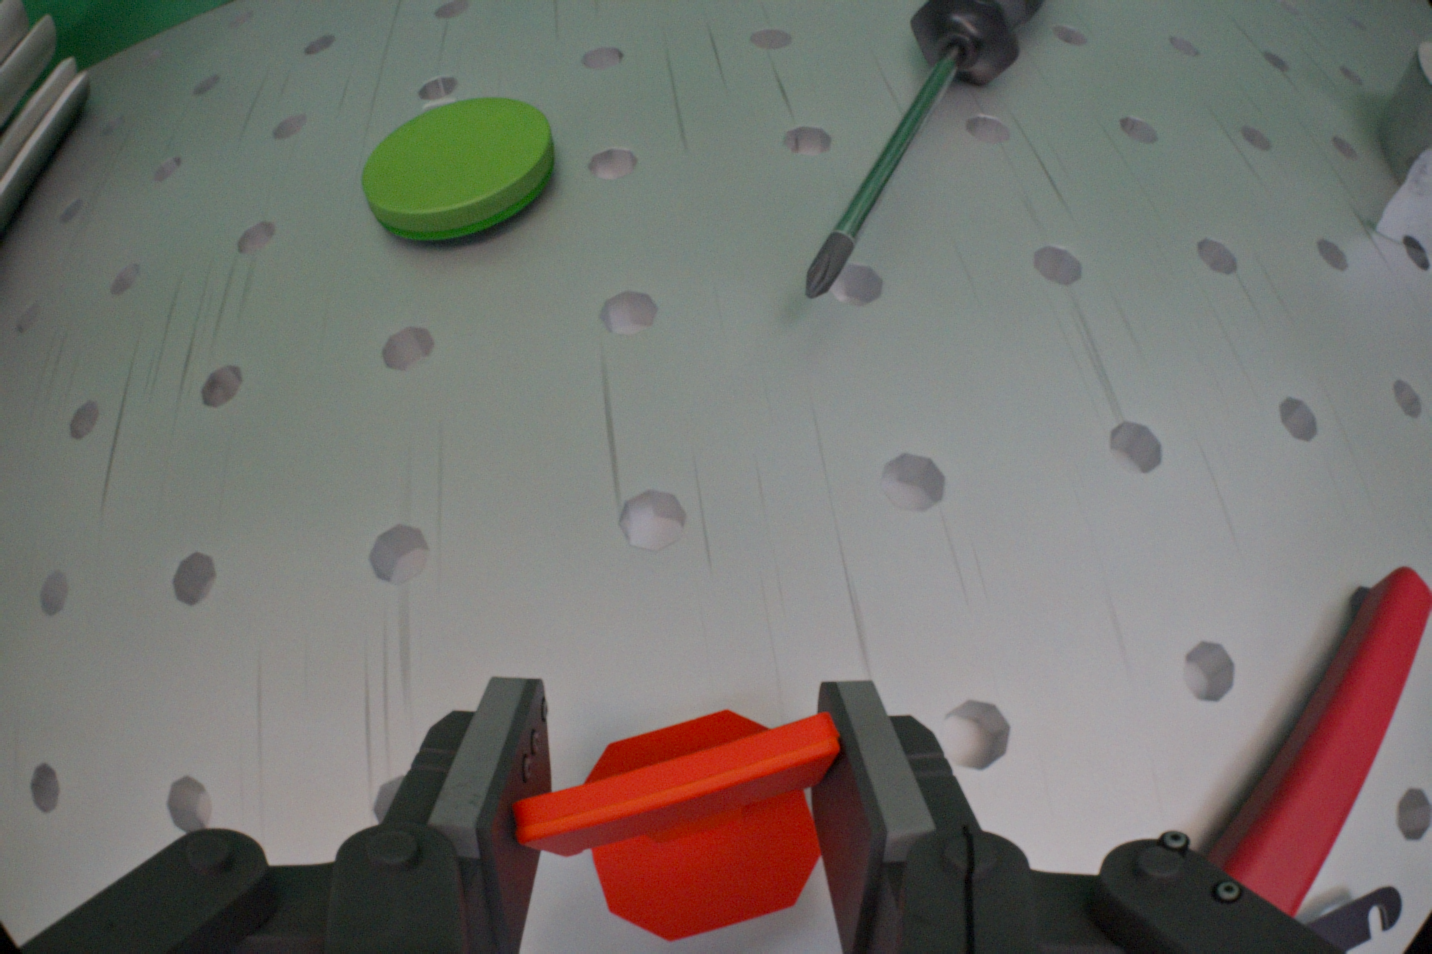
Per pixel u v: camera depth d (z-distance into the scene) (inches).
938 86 7.81
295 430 7.01
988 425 6.72
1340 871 4.63
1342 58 9.87
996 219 7.80
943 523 6.33
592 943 5.00
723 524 6.41
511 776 3.54
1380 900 4.09
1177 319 7.18
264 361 7.40
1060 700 5.63
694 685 5.84
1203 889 2.44
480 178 7.56
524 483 6.65
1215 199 7.97
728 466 6.64
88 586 6.33
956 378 6.94
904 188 8.03
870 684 4.36
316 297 7.74
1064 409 6.76
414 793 3.52
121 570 6.41
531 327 7.39
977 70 8.59
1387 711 4.52
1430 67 7.46
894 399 6.87
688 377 7.05
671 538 6.90
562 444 6.80
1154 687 5.60
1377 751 4.42
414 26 10.07
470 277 7.71
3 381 7.67
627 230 7.89
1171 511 6.27
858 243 7.69
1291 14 10.45
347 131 9.00
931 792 3.63
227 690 5.88
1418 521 6.00
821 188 8.06
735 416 6.86
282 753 5.65
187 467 6.89
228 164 8.98
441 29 9.95
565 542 6.40
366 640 6.07
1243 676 5.56
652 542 6.89
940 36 8.19
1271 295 7.32
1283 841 4.21
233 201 8.61
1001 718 5.65
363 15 10.43
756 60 9.14
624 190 8.15
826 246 6.79
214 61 10.44
